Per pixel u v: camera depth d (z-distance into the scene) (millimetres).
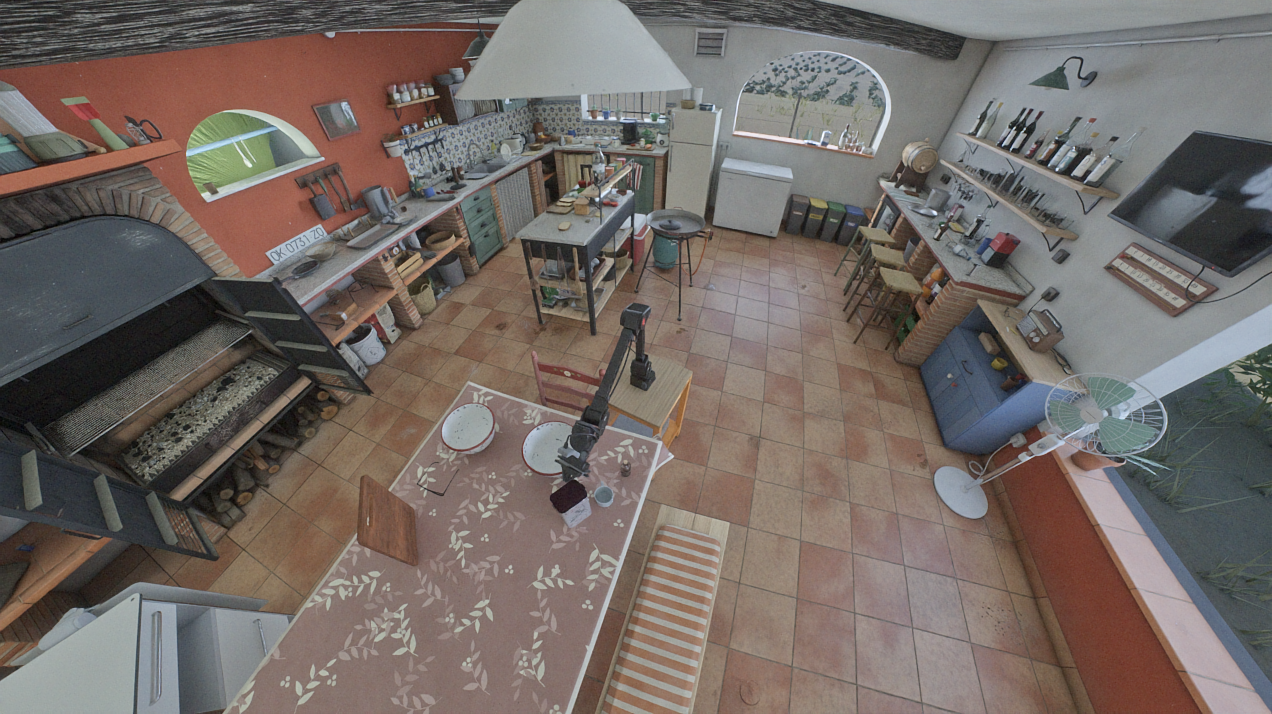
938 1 1538
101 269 1075
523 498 1228
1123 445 1087
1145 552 1164
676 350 2819
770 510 1901
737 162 3979
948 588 1529
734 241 4175
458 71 2954
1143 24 1333
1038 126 1996
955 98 2907
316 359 1883
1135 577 1102
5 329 892
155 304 1253
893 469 2037
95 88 1187
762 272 3673
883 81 3048
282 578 1564
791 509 1897
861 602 1524
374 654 853
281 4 1090
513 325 3052
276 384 1901
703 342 2884
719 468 2104
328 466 2056
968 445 2021
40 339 966
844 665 1344
